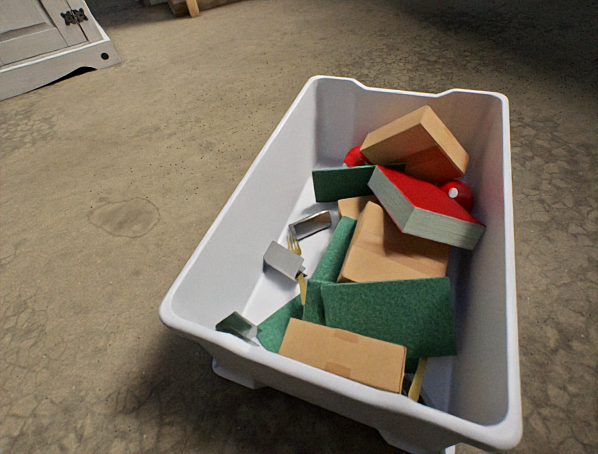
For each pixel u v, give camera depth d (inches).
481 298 18.28
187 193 34.13
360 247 21.71
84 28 52.02
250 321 24.38
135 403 21.74
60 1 48.75
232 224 20.64
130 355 23.82
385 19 58.34
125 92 49.53
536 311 23.22
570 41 47.25
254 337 23.58
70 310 26.60
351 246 21.95
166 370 22.91
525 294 24.08
